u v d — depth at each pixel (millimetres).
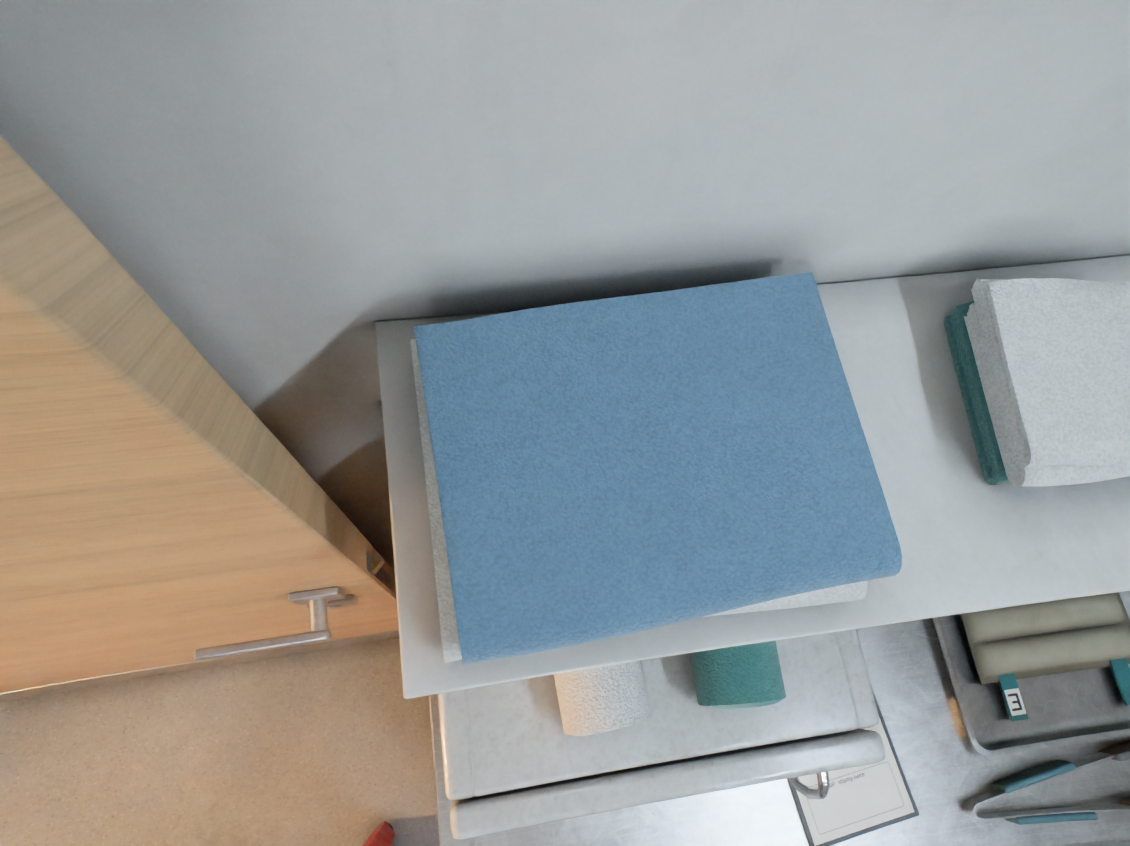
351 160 415
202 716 1812
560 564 480
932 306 654
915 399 626
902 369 633
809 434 527
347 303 563
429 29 341
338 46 343
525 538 483
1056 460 558
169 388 310
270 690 1844
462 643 462
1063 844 1070
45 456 332
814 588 507
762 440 520
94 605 723
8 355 243
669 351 532
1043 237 634
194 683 1830
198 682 1832
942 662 1124
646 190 480
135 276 493
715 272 601
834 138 460
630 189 477
